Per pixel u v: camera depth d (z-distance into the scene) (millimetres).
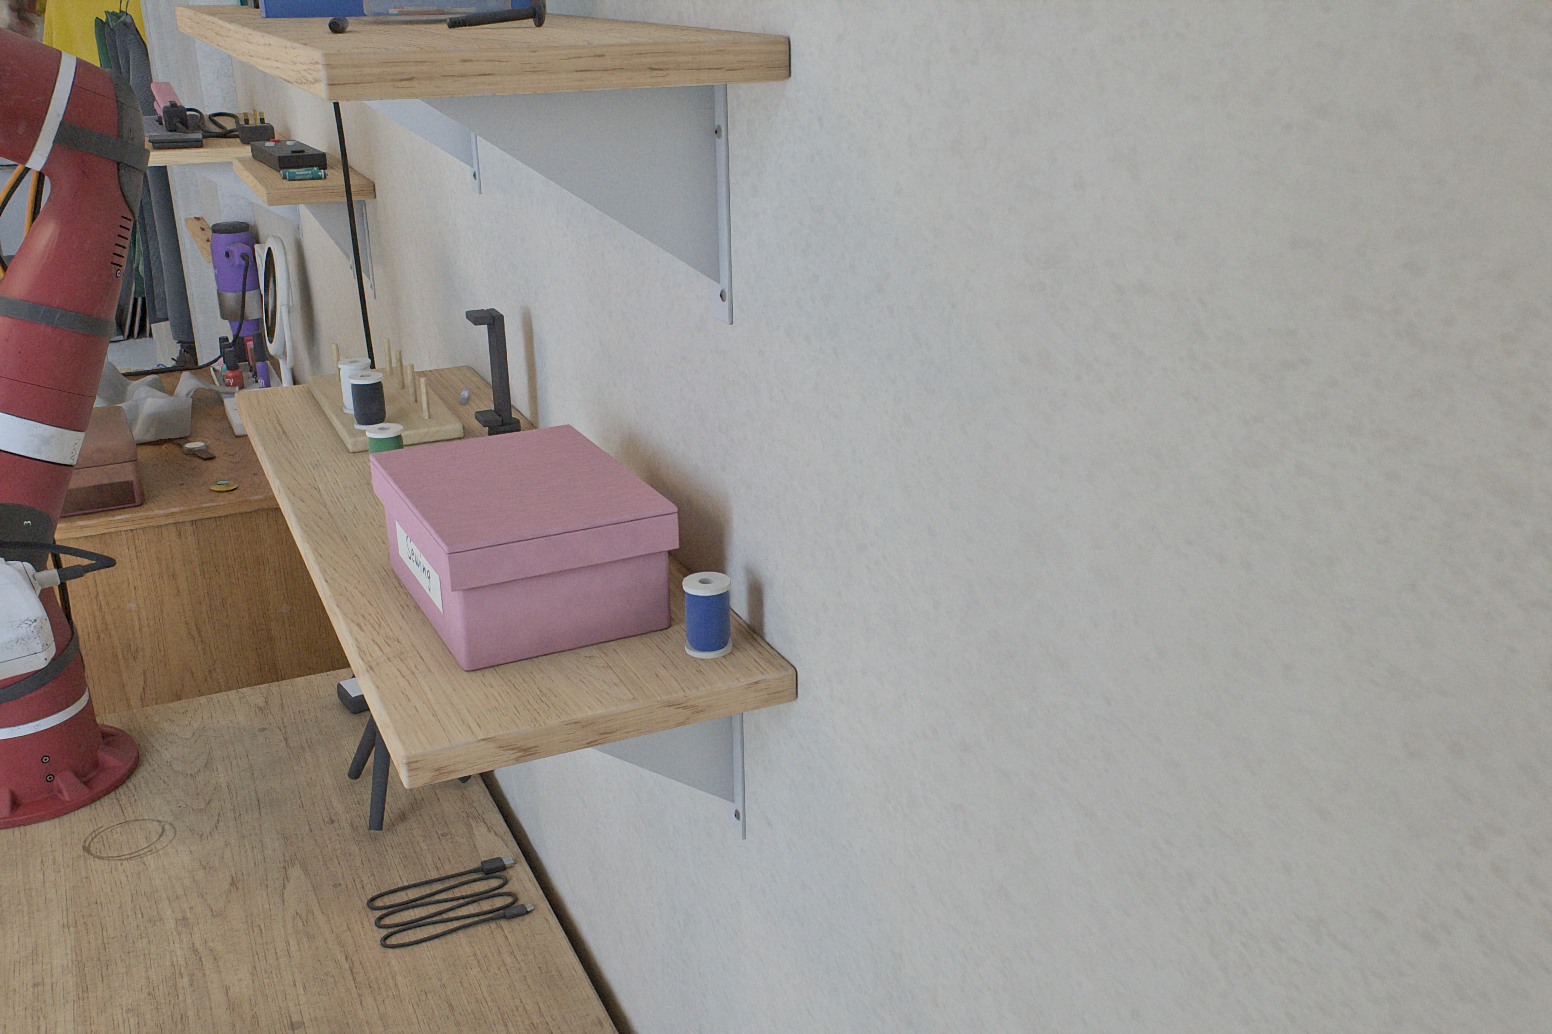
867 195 646
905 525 662
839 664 751
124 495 2051
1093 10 487
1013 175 543
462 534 786
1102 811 556
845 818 775
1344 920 448
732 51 679
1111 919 562
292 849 1482
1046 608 568
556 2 998
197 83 2941
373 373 1183
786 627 806
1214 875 501
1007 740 611
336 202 1789
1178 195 463
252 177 1762
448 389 1332
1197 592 485
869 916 766
